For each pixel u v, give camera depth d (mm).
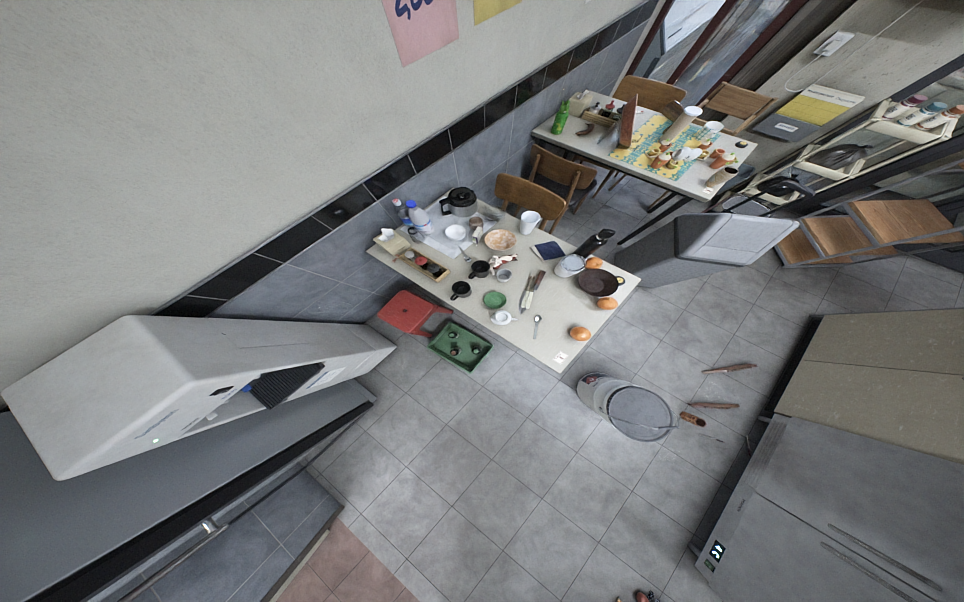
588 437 1363
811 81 1244
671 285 1707
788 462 1087
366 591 1144
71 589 379
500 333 897
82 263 459
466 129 947
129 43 333
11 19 273
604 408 1114
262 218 640
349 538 1221
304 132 562
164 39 349
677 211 1955
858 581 755
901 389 1019
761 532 985
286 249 759
